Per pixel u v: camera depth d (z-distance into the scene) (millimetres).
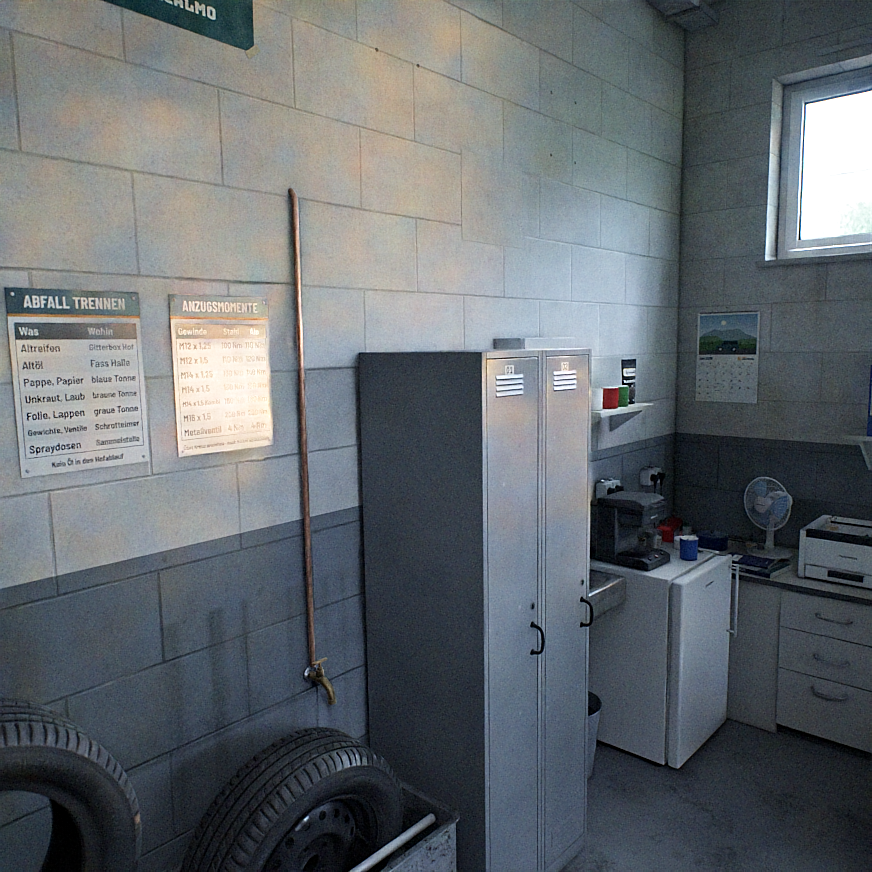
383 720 2457
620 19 3442
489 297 2863
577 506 2459
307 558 2258
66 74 1666
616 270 3583
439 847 2096
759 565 3452
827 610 3214
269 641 2200
